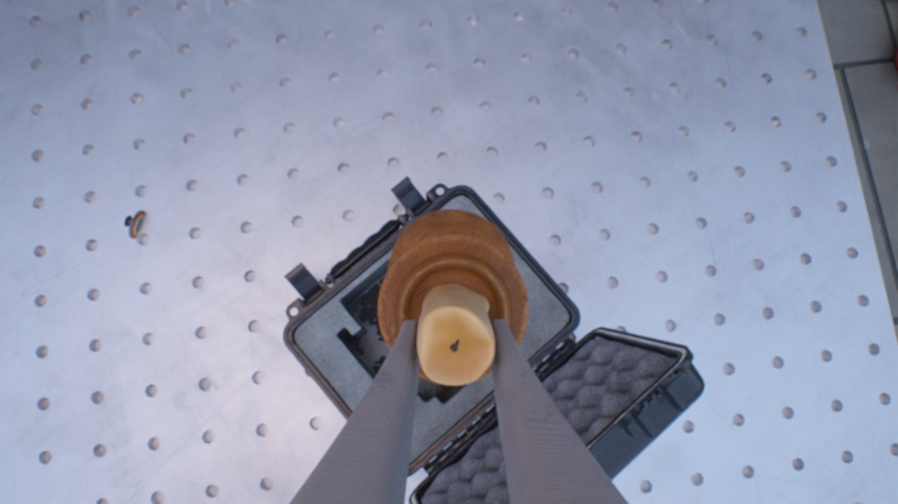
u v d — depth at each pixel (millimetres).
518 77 716
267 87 704
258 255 673
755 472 654
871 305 687
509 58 719
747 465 664
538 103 719
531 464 91
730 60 728
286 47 712
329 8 721
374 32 731
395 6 725
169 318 659
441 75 713
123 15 712
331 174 690
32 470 630
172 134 691
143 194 691
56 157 682
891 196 1515
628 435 423
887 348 680
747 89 723
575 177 699
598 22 730
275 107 700
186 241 672
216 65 706
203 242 673
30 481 628
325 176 689
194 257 670
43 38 704
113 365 649
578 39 726
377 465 91
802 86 726
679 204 698
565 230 689
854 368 675
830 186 708
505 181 695
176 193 680
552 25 728
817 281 689
